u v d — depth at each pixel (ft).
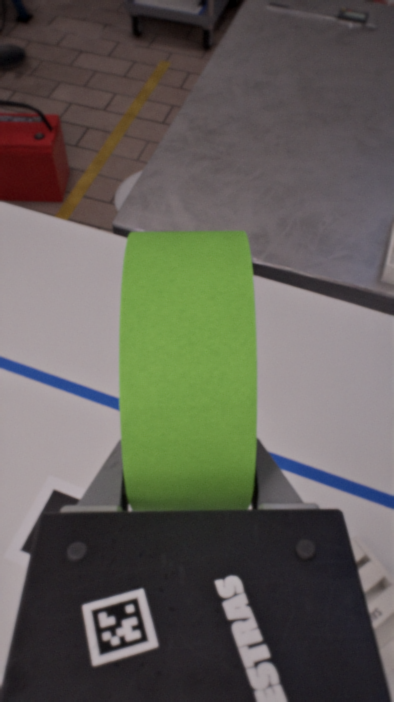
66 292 2.694
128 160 7.683
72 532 0.650
